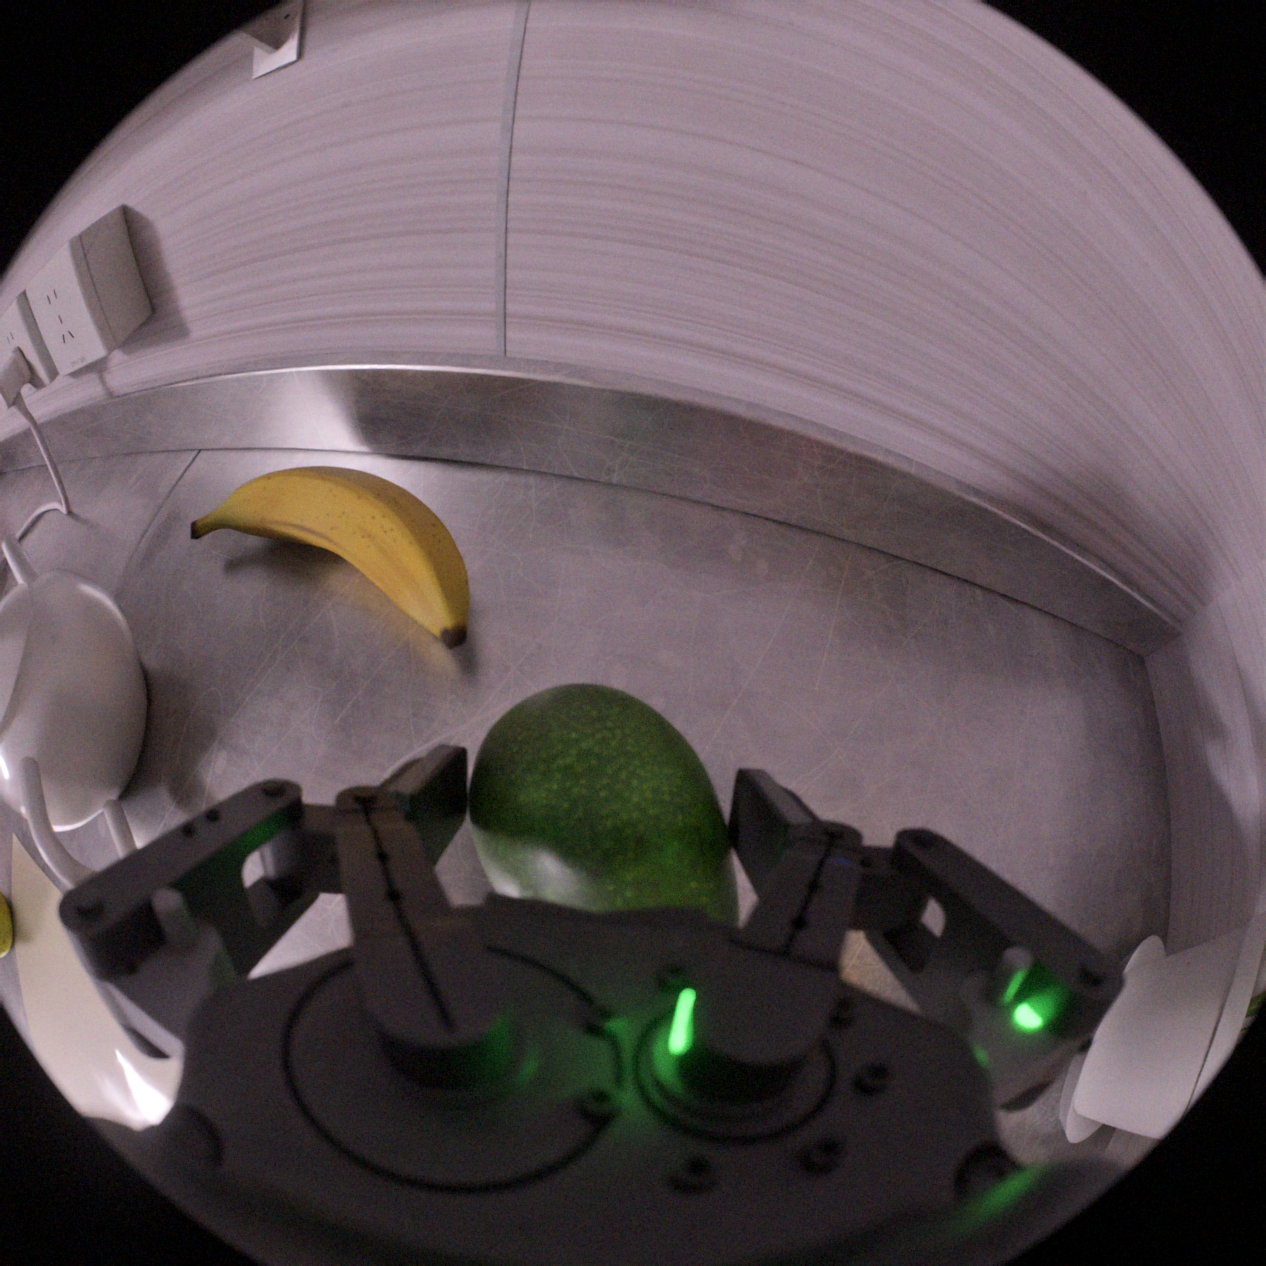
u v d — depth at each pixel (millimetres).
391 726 162
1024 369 132
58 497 166
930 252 105
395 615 181
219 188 71
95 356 92
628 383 176
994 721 206
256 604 171
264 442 204
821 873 57
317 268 128
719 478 214
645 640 194
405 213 113
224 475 198
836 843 75
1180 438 109
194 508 186
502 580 196
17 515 145
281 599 174
